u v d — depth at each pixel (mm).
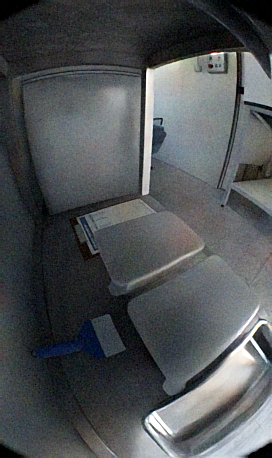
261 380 104
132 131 543
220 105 803
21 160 346
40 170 473
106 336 242
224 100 737
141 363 204
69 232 479
